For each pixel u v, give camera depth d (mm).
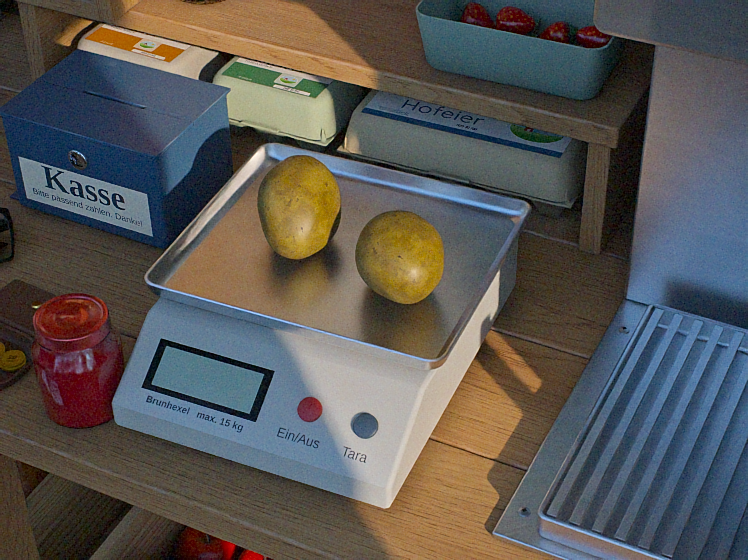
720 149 1164
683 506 1073
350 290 1189
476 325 1207
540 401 1207
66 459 1166
